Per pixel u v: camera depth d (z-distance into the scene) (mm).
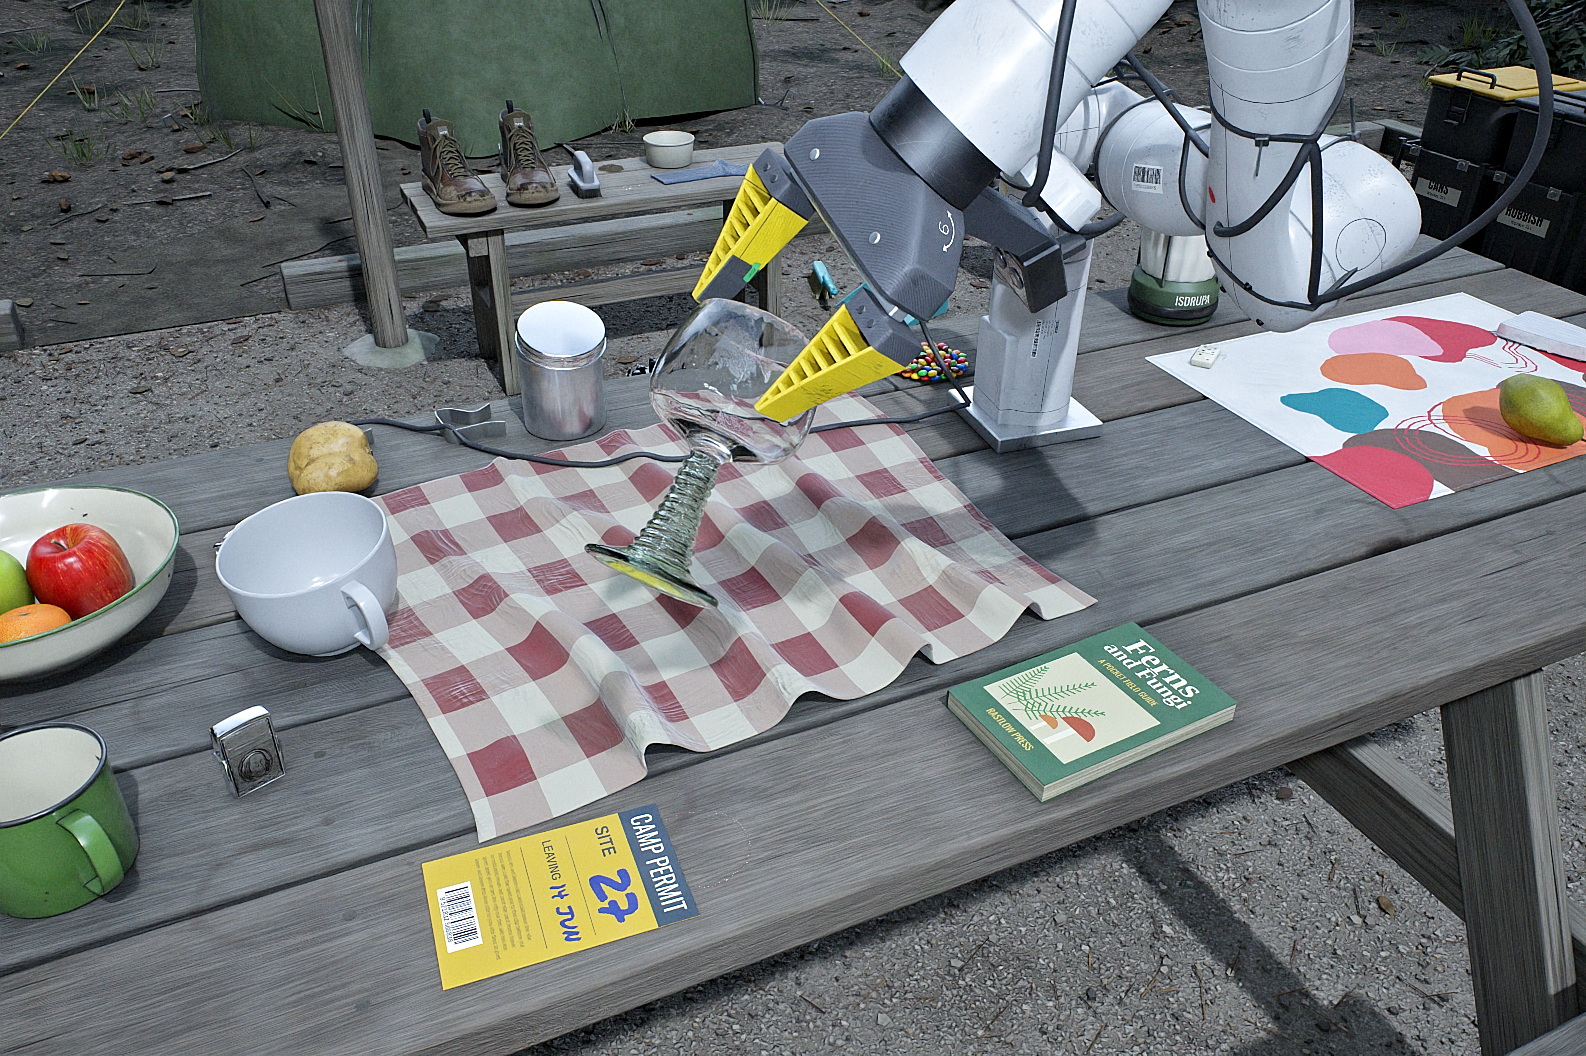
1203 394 1361
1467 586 1052
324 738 874
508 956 718
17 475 2656
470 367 3145
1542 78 558
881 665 941
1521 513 1154
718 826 807
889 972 1609
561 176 3022
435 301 3504
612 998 718
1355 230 726
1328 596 1037
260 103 4767
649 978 723
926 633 984
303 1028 677
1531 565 1080
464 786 833
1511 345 1481
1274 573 1065
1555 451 1256
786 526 1117
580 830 802
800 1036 1527
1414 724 2034
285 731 879
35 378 3059
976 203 604
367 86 4692
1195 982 1602
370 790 831
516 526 1111
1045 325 1195
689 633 979
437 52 4612
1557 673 2152
